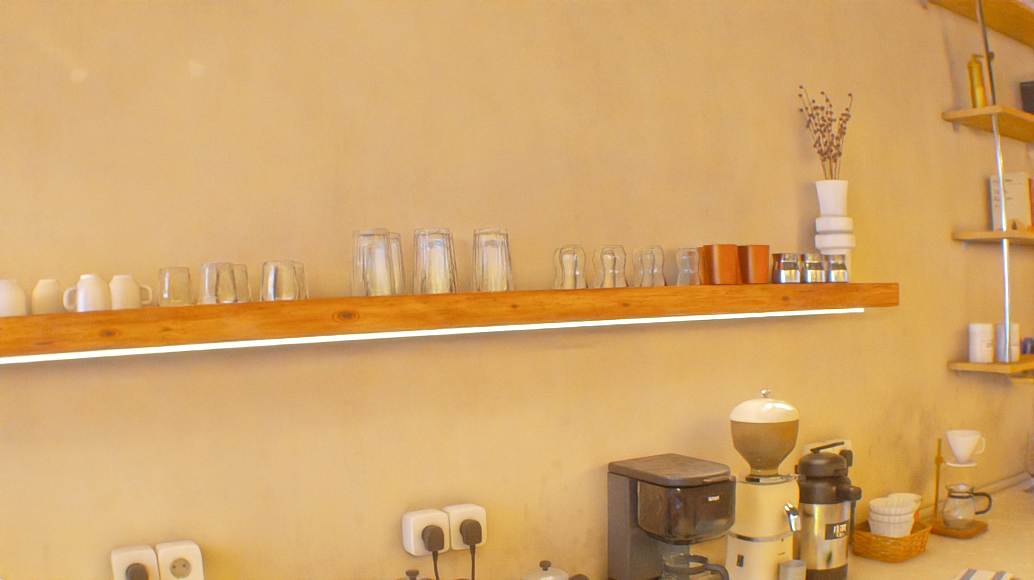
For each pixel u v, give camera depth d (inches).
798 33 88.67
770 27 86.72
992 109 94.02
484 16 72.16
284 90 65.28
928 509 101.89
